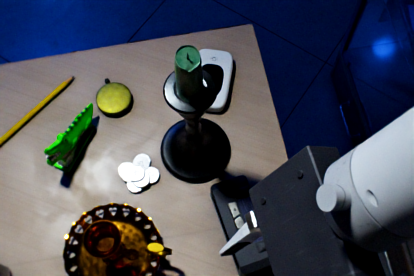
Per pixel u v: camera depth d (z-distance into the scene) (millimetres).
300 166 438
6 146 754
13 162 744
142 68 810
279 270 449
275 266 453
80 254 693
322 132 1757
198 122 657
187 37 834
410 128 338
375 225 362
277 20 1933
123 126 770
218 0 1965
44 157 748
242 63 816
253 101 790
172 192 731
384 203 351
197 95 585
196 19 1928
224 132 763
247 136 767
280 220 452
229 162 751
